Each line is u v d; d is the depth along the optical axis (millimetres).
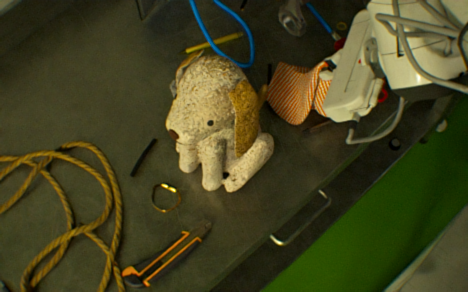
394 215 1867
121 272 916
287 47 1105
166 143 1022
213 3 1158
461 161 1944
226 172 989
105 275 902
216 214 962
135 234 950
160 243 942
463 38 507
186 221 958
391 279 1773
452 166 1937
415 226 1848
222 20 1138
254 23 1133
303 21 1071
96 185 990
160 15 1149
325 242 1836
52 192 986
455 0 514
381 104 1045
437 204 1878
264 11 1146
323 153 1005
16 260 932
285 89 1049
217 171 923
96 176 989
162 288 909
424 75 611
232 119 812
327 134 1021
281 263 1588
